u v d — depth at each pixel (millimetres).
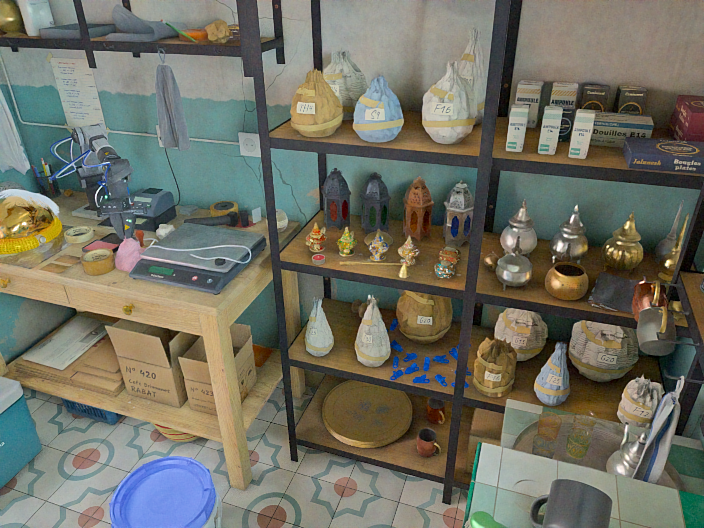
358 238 1787
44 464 2107
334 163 1887
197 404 2012
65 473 2068
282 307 1741
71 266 1779
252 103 1882
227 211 2012
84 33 1712
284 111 1856
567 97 1450
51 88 2141
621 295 1436
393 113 1383
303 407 2348
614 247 1534
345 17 1642
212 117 1961
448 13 1543
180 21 1825
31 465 2104
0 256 1841
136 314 1743
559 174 1261
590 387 1708
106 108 2098
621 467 1268
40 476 2058
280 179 1990
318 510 1913
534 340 1741
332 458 2109
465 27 1546
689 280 1189
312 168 1925
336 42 1687
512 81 1572
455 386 1659
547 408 1551
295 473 2051
